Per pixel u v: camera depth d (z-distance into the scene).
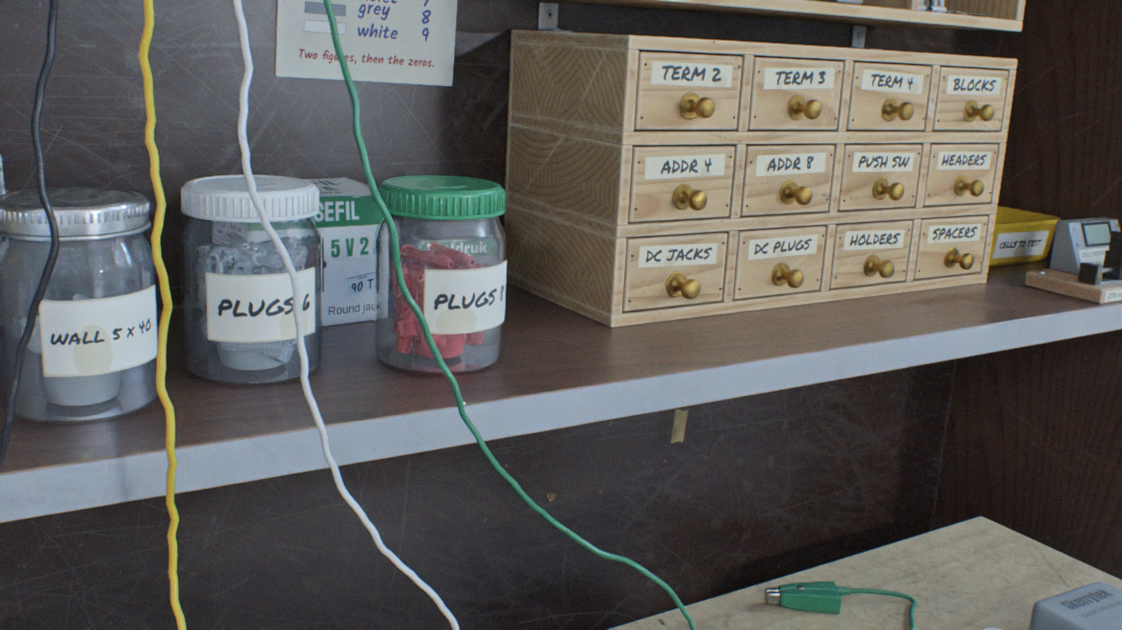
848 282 0.807
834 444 1.064
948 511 1.162
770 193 0.744
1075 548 1.035
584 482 0.905
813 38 0.926
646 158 0.680
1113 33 0.957
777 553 1.057
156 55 0.648
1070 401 1.027
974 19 0.815
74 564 0.693
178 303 0.690
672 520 0.970
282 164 0.706
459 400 0.487
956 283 0.876
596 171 0.695
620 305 0.697
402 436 0.526
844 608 0.634
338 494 0.784
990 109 0.820
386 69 0.726
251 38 0.676
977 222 0.873
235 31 0.670
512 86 0.775
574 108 0.710
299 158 0.711
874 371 0.703
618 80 0.666
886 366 0.708
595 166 0.696
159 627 0.734
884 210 0.810
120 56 0.637
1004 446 1.095
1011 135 1.056
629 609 0.967
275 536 0.765
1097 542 1.015
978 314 0.785
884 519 1.136
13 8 0.601
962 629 0.616
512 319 0.705
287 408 0.522
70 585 0.694
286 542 0.771
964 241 0.869
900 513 1.148
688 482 0.969
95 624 0.709
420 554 0.834
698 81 0.688
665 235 0.778
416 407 0.533
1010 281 0.908
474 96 0.768
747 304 0.757
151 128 0.404
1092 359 1.004
